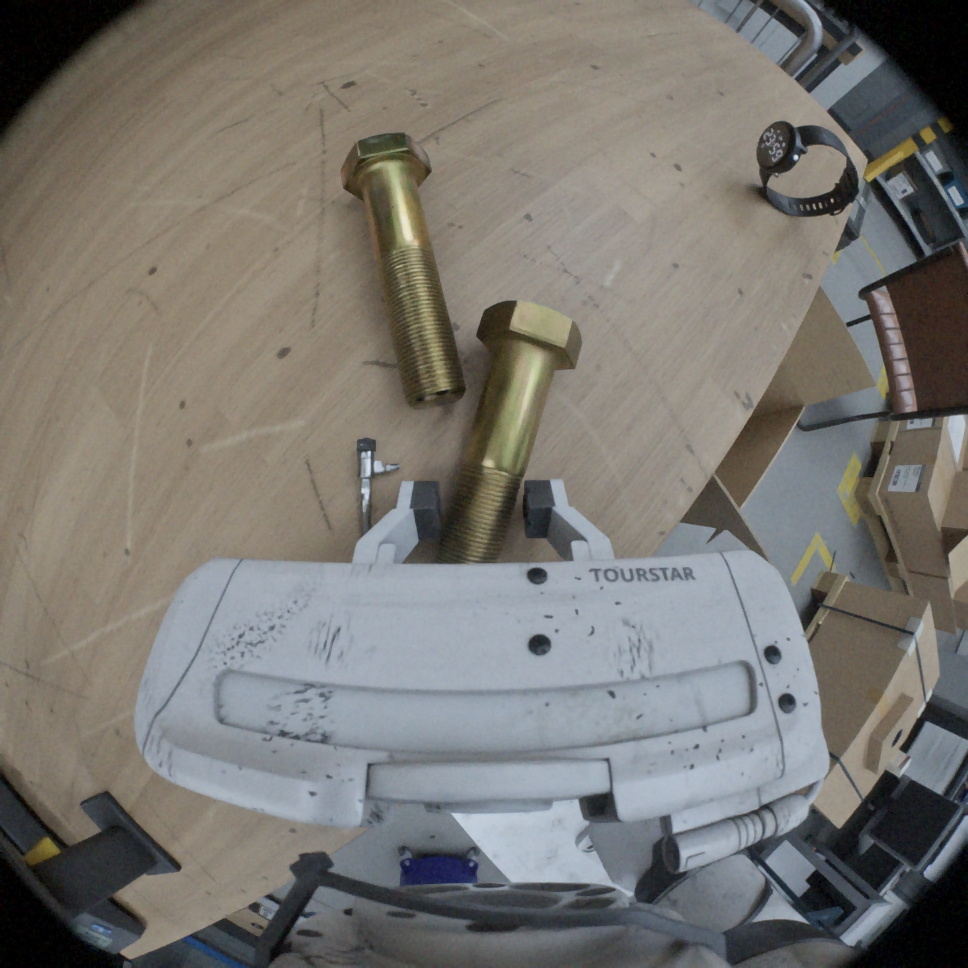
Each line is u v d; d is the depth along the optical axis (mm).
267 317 156
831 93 895
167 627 86
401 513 137
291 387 159
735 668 85
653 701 82
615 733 77
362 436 163
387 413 164
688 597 100
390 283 140
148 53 123
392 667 88
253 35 139
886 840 733
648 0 175
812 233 191
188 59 133
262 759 63
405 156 129
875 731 669
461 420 167
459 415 167
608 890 60
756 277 184
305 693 84
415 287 137
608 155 172
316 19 145
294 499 160
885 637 787
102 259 141
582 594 102
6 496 135
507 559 171
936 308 500
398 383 164
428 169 142
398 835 1074
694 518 730
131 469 150
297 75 149
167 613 91
